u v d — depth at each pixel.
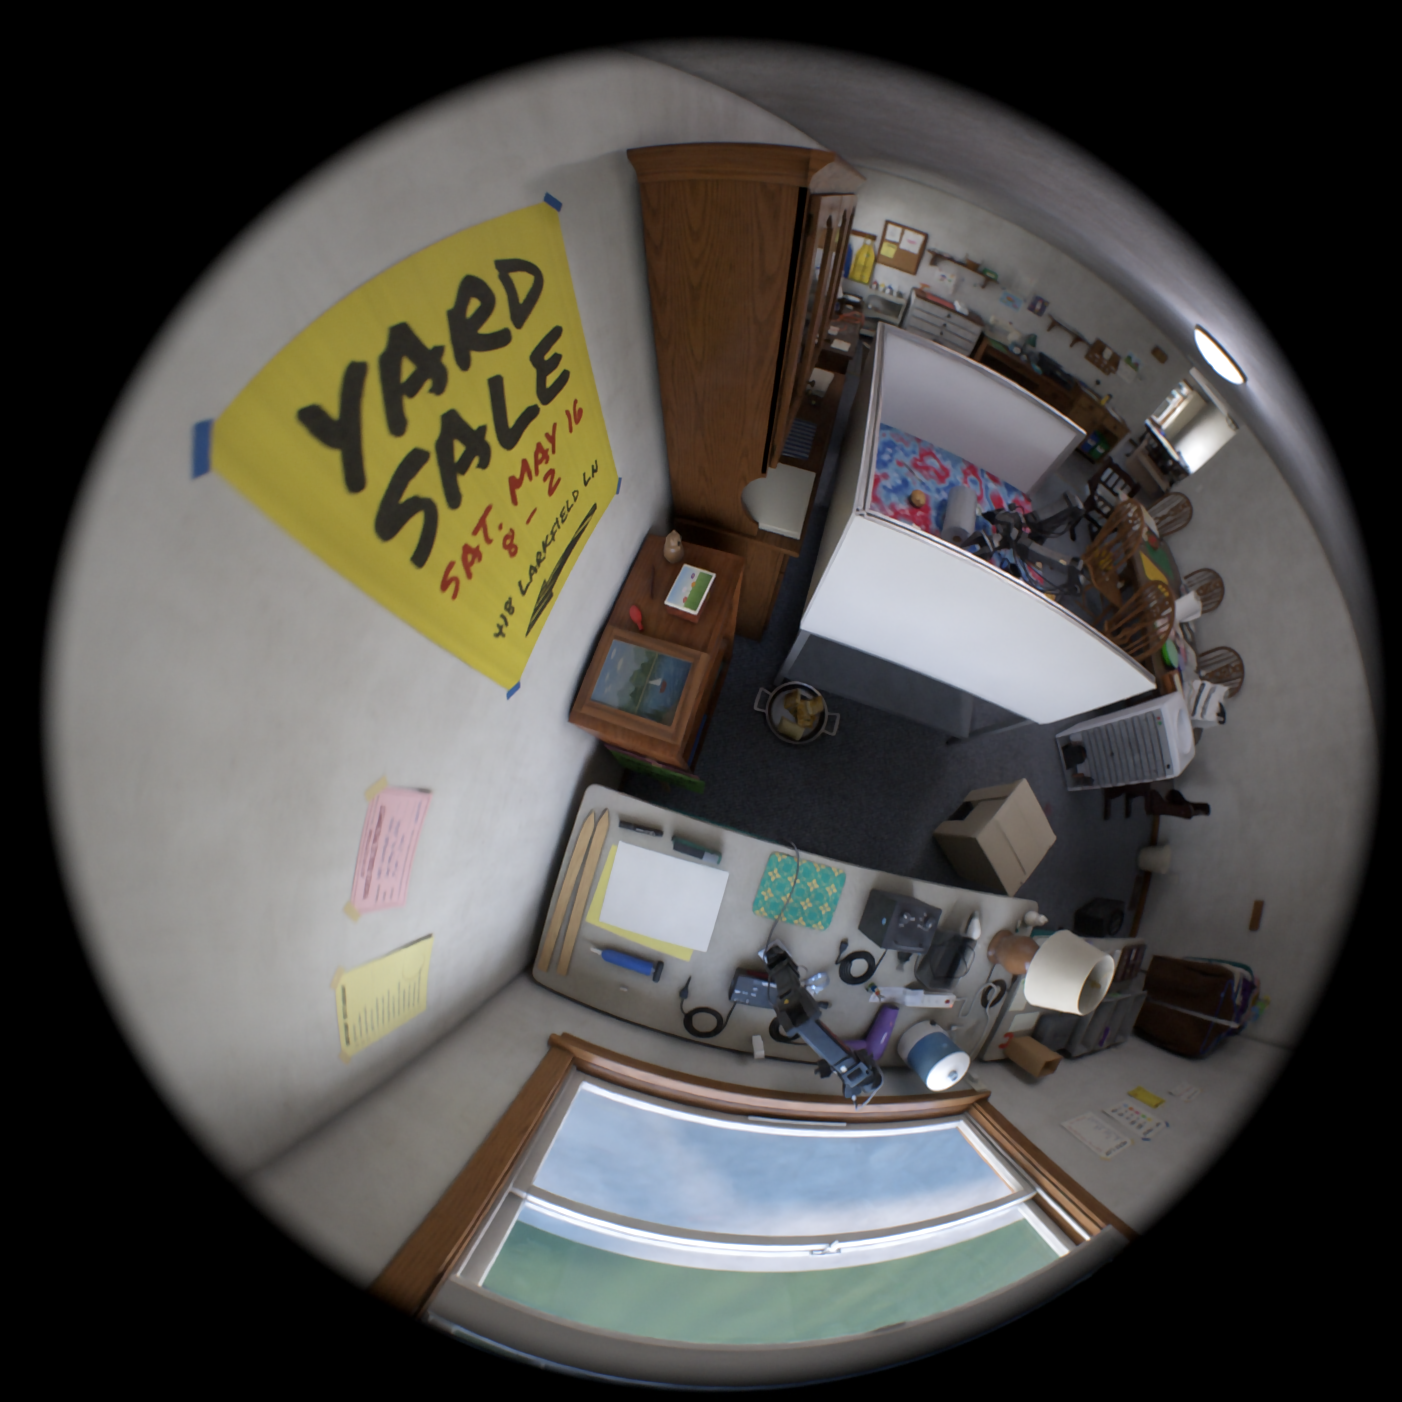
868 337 3.018
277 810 0.239
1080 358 1.766
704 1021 1.053
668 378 0.734
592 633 1.040
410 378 0.232
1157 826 1.771
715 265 0.412
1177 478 2.354
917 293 2.068
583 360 0.490
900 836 1.894
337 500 0.232
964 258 1.491
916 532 0.739
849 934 1.119
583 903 1.132
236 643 0.165
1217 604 1.244
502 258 0.207
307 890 0.279
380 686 0.388
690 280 0.455
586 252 0.306
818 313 0.695
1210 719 1.014
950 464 1.523
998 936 1.078
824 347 1.636
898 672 1.845
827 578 0.999
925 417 1.417
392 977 0.445
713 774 1.966
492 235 0.165
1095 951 0.628
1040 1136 0.401
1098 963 0.649
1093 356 1.584
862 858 1.872
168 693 0.092
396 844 0.465
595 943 1.111
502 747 0.751
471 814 0.683
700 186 0.232
